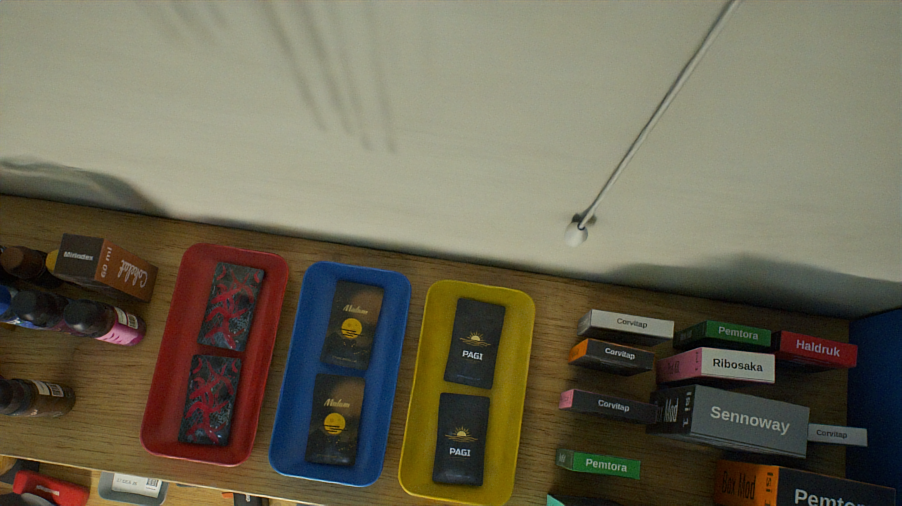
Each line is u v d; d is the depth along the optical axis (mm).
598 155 437
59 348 741
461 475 704
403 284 740
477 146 452
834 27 281
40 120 529
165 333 721
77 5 354
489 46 333
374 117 432
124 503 1323
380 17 323
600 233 593
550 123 404
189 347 740
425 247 732
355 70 377
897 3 261
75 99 478
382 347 741
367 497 711
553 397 734
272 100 431
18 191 762
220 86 422
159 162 586
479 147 453
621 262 673
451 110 407
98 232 769
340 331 733
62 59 419
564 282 761
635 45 314
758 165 416
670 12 287
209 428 710
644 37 307
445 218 619
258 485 712
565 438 725
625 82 347
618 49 319
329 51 361
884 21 273
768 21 283
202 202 691
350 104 419
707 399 602
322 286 752
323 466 709
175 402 726
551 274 764
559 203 535
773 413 600
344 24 334
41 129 549
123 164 607
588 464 625
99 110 491
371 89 396
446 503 710
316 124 457
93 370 736
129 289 700
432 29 326
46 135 562
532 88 367
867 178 411
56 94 474
